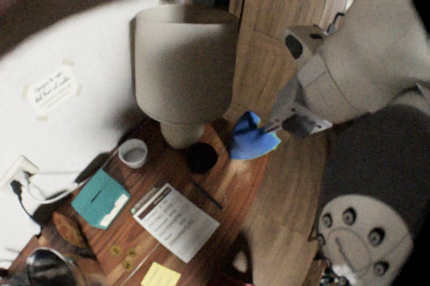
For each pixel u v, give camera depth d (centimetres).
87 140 41.2
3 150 19.2
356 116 9.1
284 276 72.3
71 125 34.3
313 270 64.4
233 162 50.1
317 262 67.6
